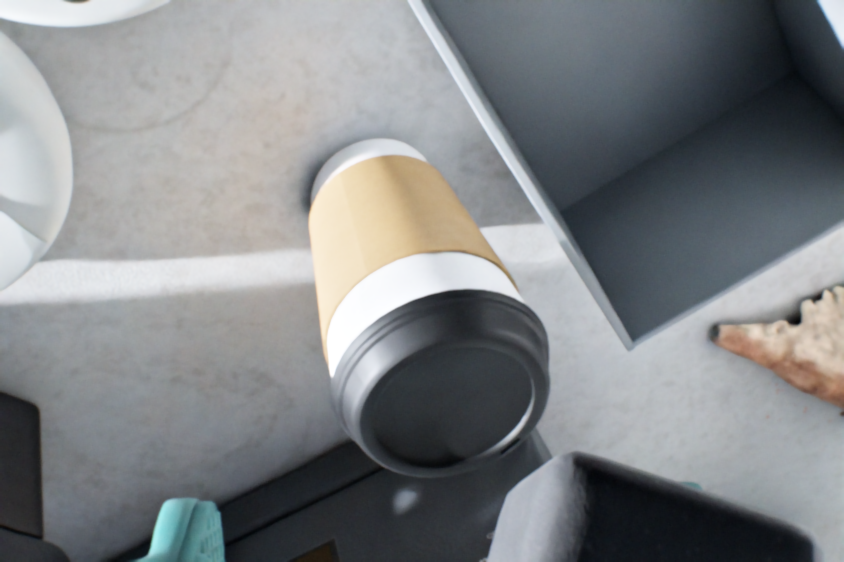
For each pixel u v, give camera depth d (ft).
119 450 1.528
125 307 1.378
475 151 1.366
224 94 1.230
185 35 1.176
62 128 1.136
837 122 1.320
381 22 1.225
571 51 1.295
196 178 1.289
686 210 1.349
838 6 1.095
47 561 1.213
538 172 1.394
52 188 1.152
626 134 1.392
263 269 1.396
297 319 1.462
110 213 1.288
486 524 1.441
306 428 1.595
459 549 1.433
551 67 1.302
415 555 1.451
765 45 1.361
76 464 1.523
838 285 1.697
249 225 1.349
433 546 1.449
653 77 1.348
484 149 1.368
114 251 1.322
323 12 1.200
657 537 0.302
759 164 1.338
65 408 1.455
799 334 1.695
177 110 1.228
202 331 1.434
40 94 1.104
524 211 1.446
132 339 1.412
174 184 1.286
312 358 1.512
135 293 1.369
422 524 1.476
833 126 1.320
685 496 0.308
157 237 1.326
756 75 1.387
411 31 1.241
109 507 1.592
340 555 1.493
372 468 1.568
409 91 1.289
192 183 1.291
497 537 0.358
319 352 1.509
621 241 1.368
